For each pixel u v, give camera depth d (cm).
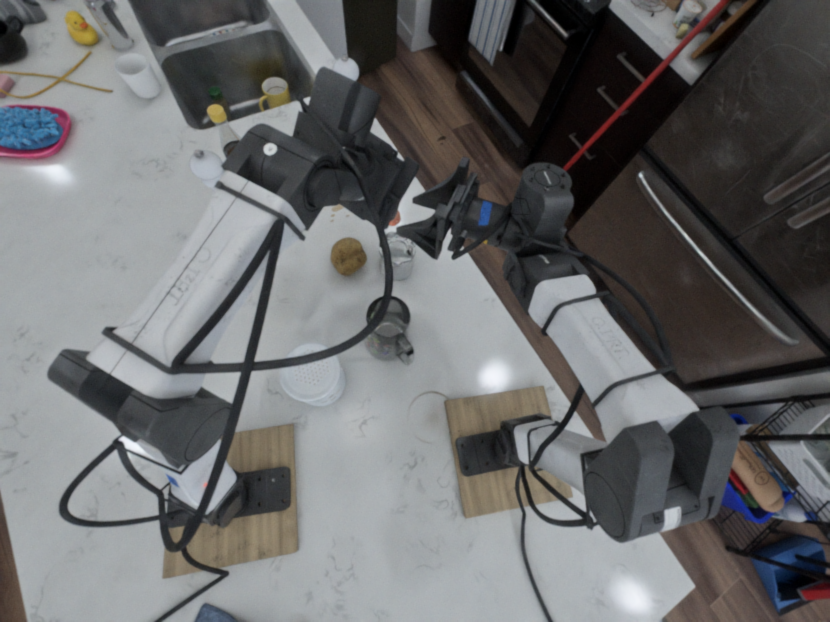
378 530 63.8
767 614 145.4
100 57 96.0
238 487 52.7
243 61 115.1
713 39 111.8
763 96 97.3
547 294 39.5
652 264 150.9
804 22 85.3
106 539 59.8
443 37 223.7
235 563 58.9
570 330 37.1
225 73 115.3
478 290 82.0
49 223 78.3
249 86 122.2
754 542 148.7
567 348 38.2
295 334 74.7
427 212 88.1
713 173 116.0
